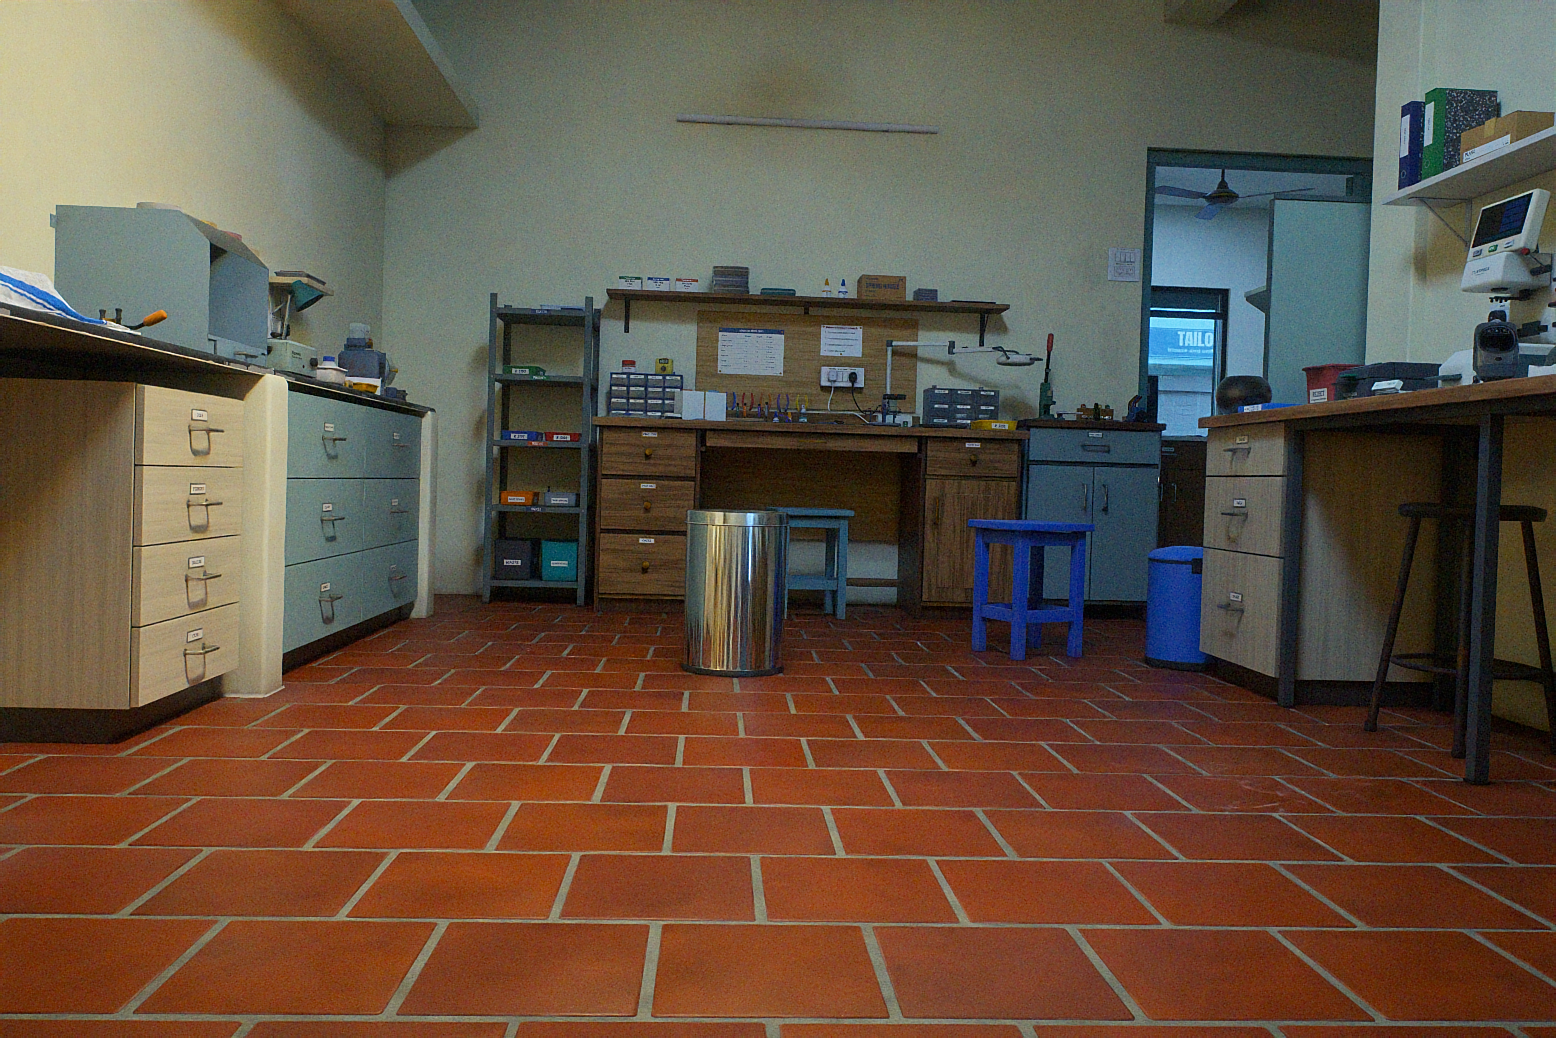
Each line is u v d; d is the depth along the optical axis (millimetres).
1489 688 2313
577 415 5290
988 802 2077
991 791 2153
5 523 2282
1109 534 4996
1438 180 3033
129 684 2304
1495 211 2722
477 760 2265
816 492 5327
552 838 1797
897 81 5337
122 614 2297
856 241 5342
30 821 1801
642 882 1615
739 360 5310
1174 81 5407
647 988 1286
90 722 2303
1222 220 10053
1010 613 3824
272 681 2872
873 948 1416
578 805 1979
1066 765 2382
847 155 5331
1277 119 5437
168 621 2421
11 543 2283
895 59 5334
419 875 1615
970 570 4829
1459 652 2582
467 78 5231
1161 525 6943
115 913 1450
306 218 4245
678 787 2114
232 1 3557
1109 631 4642
